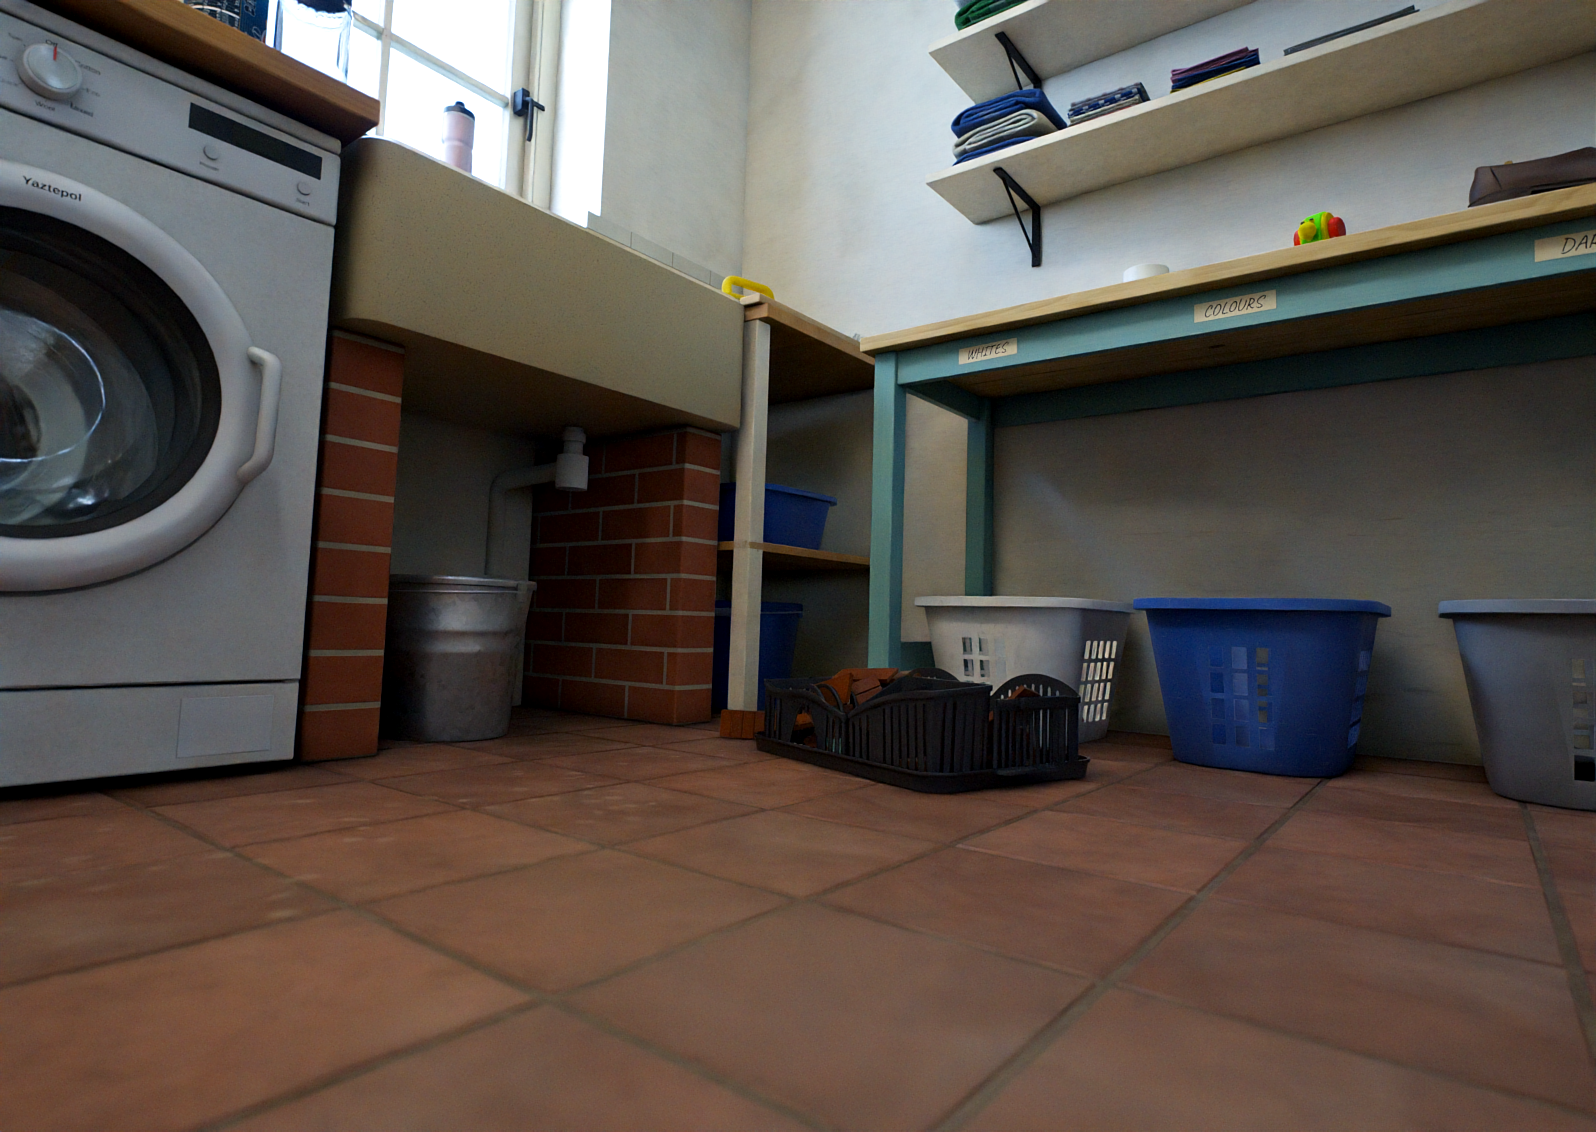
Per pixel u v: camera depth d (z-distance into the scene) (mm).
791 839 844
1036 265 2090
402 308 1231
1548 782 1133
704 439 1809
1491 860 844
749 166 2717
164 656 1011
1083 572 1966
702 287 1716
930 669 1555
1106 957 561
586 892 663
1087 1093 394
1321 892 720
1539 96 1536
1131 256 1958
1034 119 1916
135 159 1000
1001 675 1936
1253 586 1751
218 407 1027
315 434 1148
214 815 874
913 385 1840
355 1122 356
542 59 2392
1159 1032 457
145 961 511
